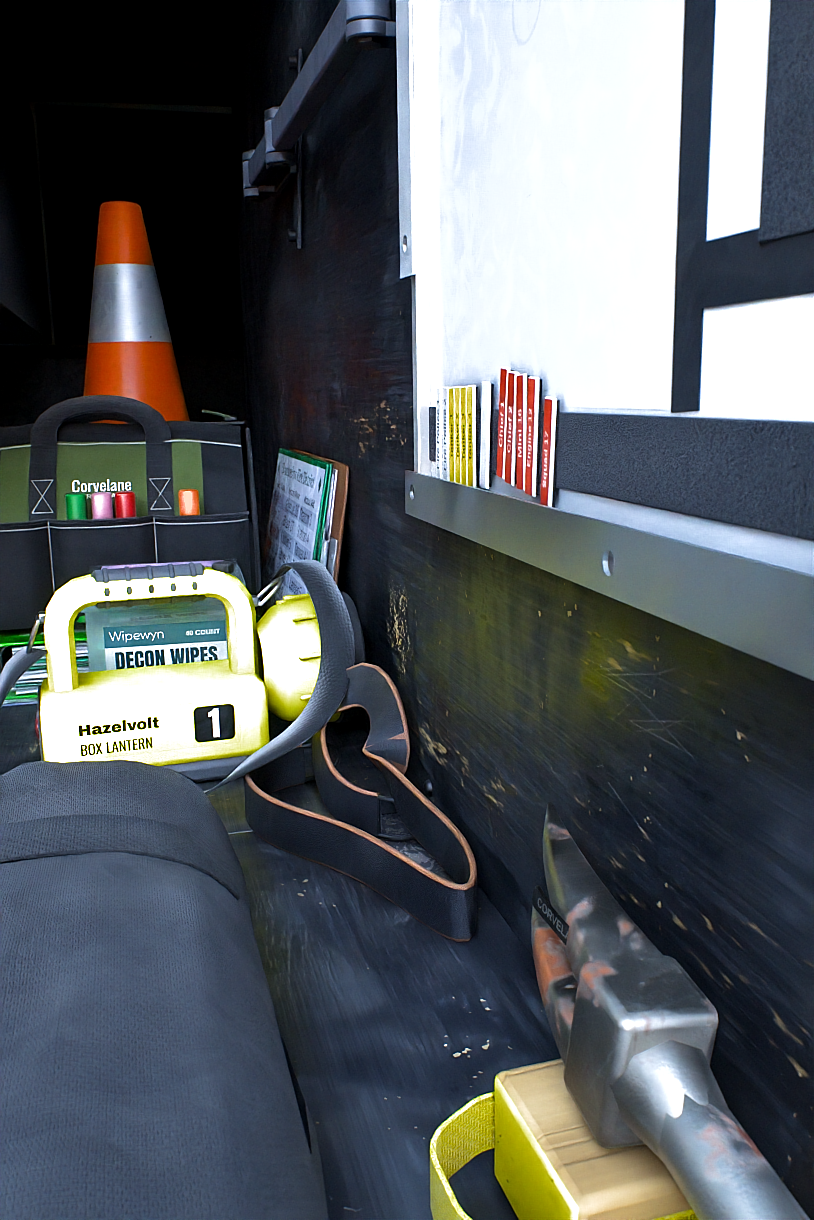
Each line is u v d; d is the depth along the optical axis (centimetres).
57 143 249.2
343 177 83.3
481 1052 46.4
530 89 43.8
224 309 266.3
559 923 38.3
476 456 52.7
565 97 40.6
